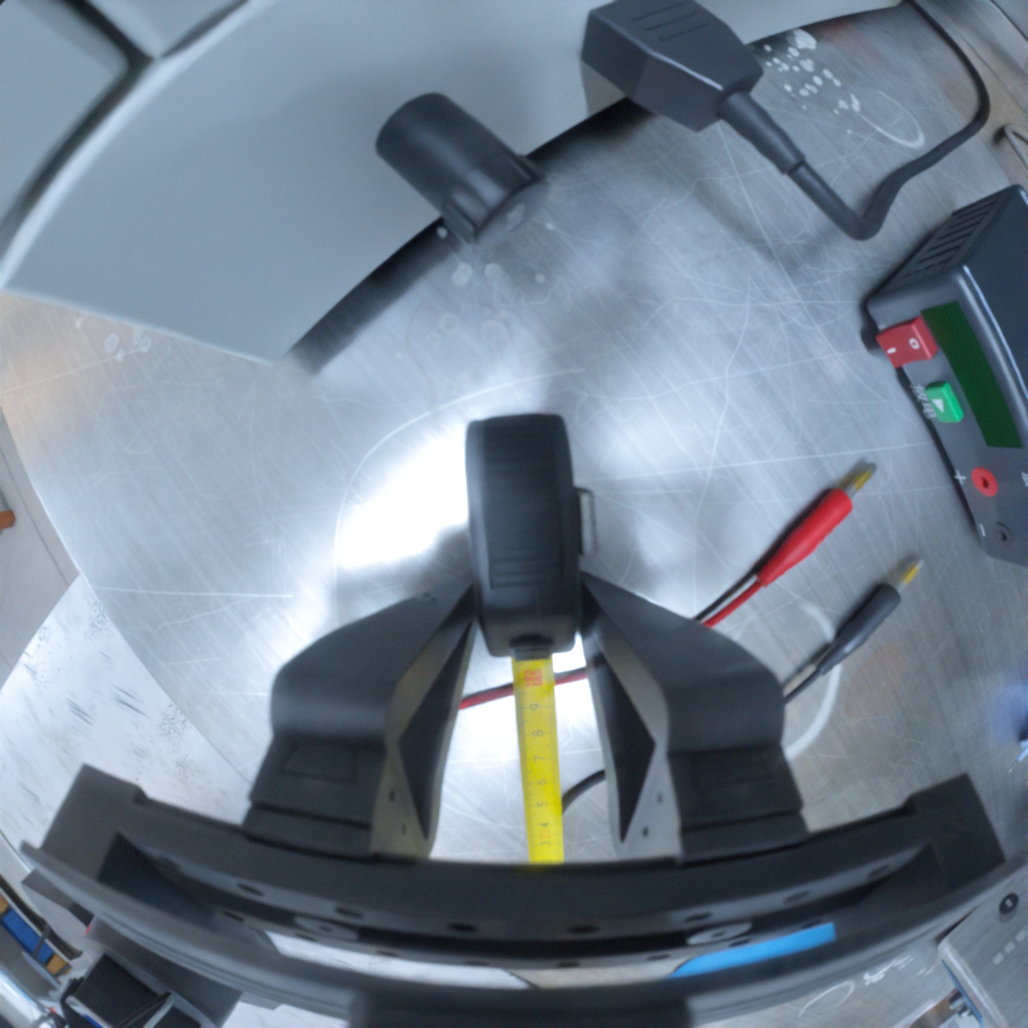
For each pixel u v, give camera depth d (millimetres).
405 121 74
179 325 83
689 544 156
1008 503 122
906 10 114
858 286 145
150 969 169
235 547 156
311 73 51
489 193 76
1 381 146
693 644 85
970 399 115
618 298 146
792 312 146
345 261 114
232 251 78
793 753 167
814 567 158
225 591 158
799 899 51
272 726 69
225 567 157
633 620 99
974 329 97
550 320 147
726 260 144
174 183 52
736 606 153
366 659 79
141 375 148
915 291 111
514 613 107
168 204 55
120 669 219
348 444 152
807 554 148
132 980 165
